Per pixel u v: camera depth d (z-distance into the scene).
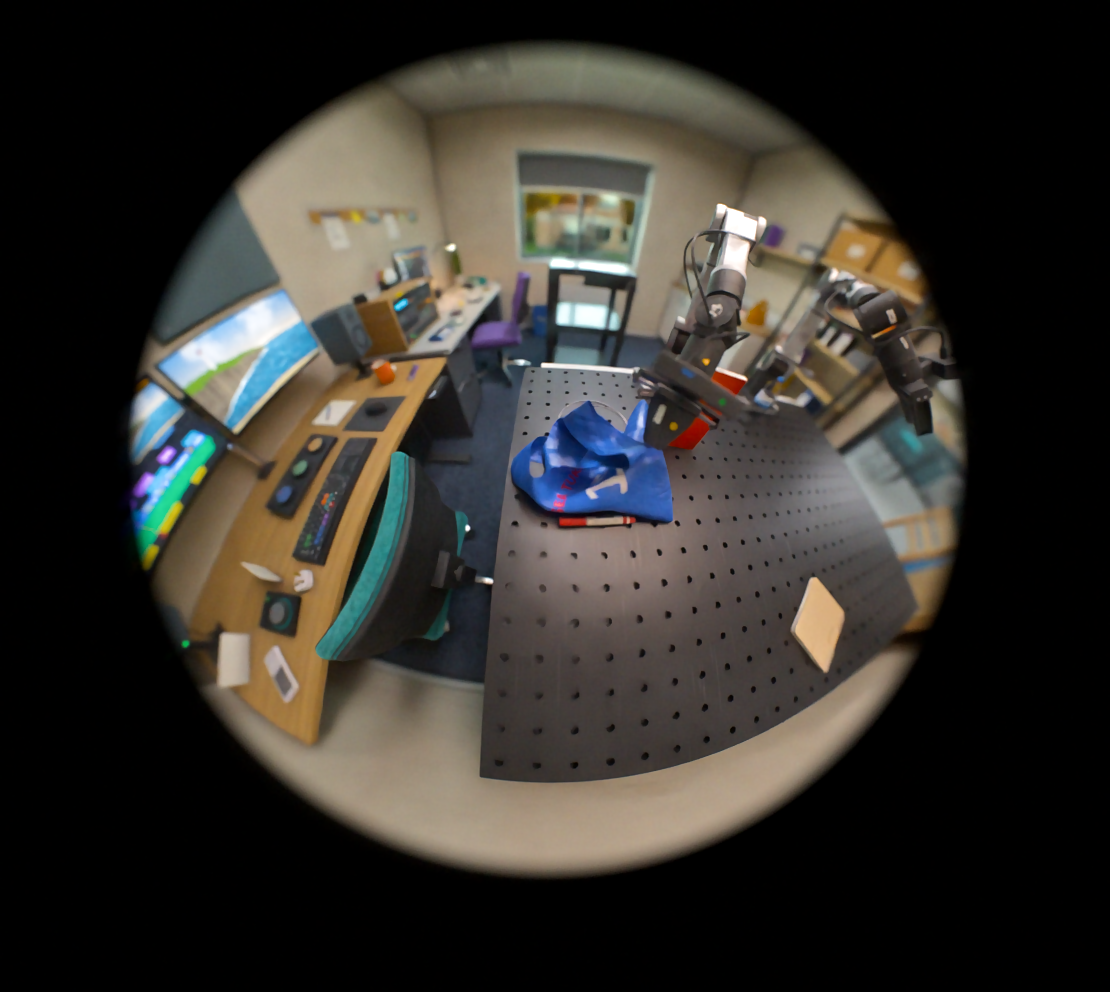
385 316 0.822
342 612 0.188
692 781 0.175
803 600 0.242
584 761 0.149
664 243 1.792
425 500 0.364
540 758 0.152
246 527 0.391
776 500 0.377
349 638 0.176
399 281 0.982
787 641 0.210
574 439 0.453
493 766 0.142
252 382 0.400
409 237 1.227
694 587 0.288
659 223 1.615
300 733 0.149
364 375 0.866
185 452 0.213
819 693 0.139
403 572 0.259
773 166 0.674
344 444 0.590
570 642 0.250
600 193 1.464
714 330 0.217
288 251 0.448
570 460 0.417
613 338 2.738
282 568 0.351
